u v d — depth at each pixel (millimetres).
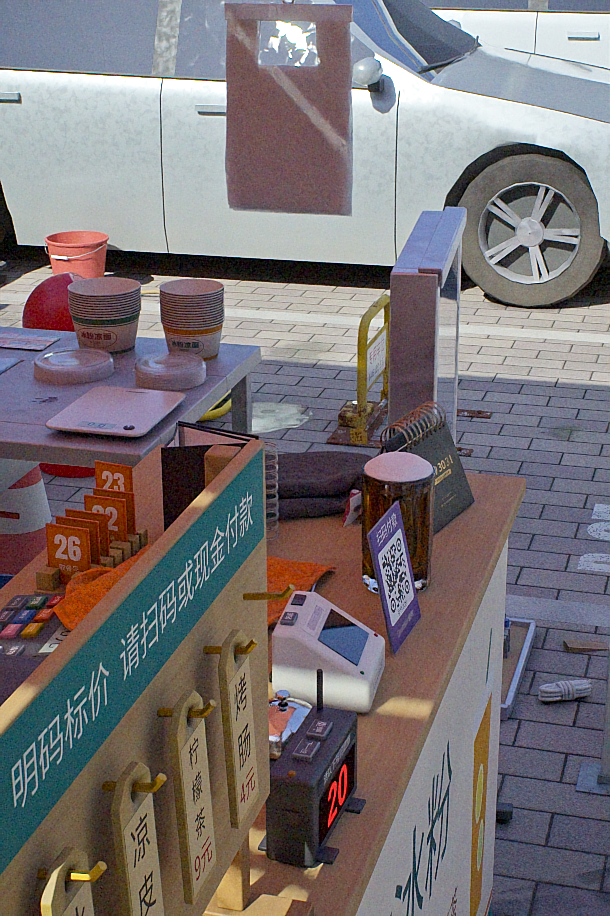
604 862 2823
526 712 3337
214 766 1074
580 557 4107
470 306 6572
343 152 2786
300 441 4977
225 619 1068
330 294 6775
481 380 5585
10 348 2921
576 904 2707
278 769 1289
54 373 2711
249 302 6649
